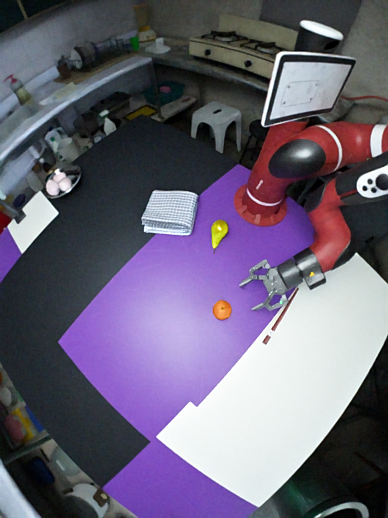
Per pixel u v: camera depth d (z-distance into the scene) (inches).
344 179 14.11
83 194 30.33
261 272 27.85
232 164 32.28
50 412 22.24
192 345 25.40
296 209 30.52
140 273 27.33
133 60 36.76
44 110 31.21
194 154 32.66
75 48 29.59
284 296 22.47
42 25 20.14
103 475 20.57
